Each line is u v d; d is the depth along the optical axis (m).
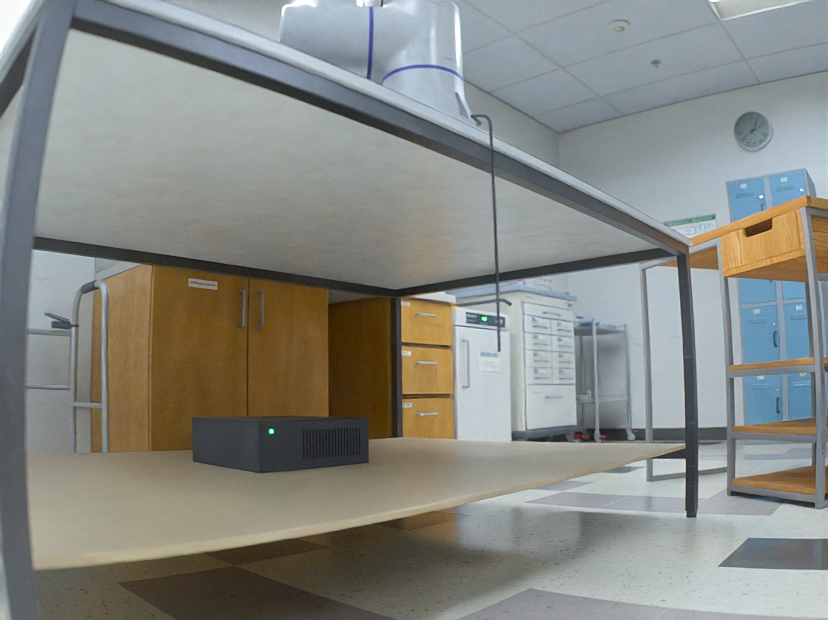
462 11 3.732
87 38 0.723
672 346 4.827
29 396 2.298
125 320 2.285
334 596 1.232
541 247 2.006
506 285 3.885
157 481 1.233
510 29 3.935
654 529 1.734
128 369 2.236
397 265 2.268
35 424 2.304
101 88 0.868
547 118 5.345
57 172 1.200
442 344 3.249
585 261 2.181
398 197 1.483
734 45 3.890
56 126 0.980
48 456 1.573
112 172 1.232
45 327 2.378
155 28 0.695
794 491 1.827
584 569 1.378
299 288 2.619
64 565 0.595
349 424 1.644
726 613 0.980
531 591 1.239
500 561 1.496
